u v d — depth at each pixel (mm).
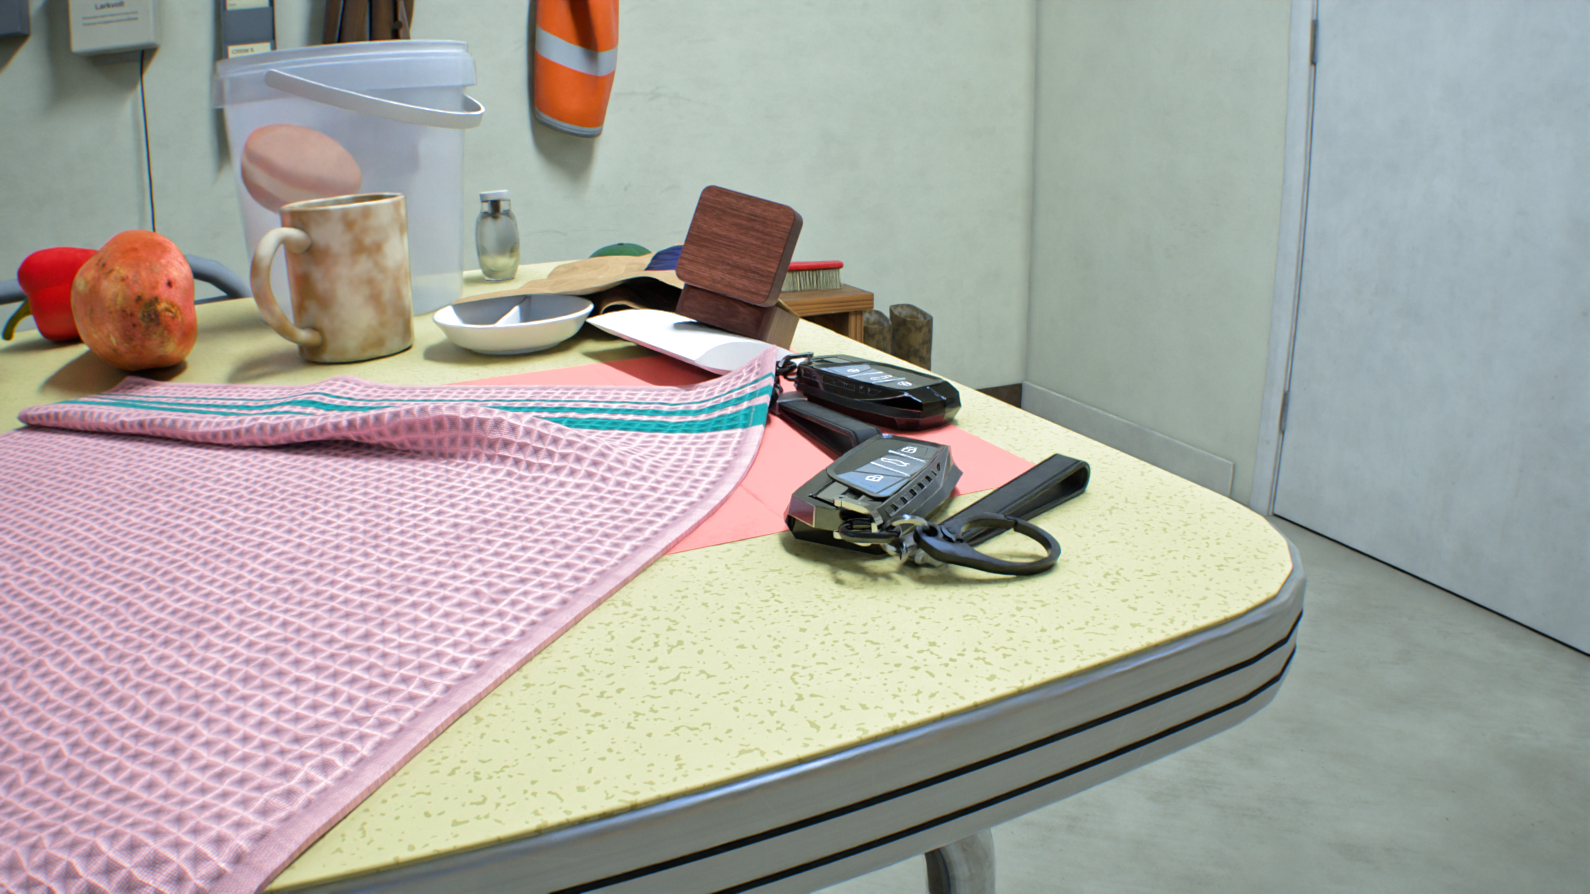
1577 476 1639
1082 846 1297
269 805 214
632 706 267
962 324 2941
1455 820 1276
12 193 1781
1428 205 1840
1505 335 1737
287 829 206
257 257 561
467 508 387
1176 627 303
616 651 293
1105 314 2738
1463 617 1828
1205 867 1242
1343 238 2037
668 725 259
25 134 1762
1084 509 391
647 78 2349
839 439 461
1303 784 1389
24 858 180
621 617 313
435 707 258
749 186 2541
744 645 297
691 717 262
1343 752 1454
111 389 561
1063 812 1366
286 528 367
